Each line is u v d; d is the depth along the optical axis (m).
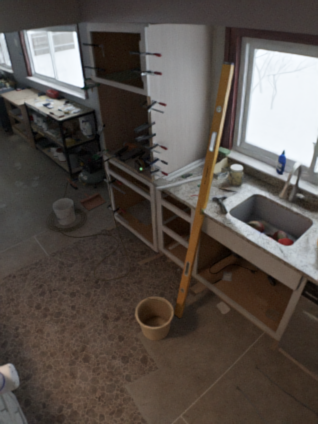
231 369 2.057
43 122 4.558
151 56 1.918
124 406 1.873
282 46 1.869
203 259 2.590
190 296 2.623
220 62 2.248
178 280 2.778
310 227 2.013
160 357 2.165
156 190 2.516
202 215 2.081
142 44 1.866
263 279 2.500
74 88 4.493
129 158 2.829
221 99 1.803
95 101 4.034
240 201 2.177
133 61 2.676
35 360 2.149
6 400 1.499
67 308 2.551
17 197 4.034
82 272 2.895
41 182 4.336
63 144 4.199
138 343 2.266
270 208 2.233
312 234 1.850
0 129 6.313
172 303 2.569
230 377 2.009
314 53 1.770
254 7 1.200
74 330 2.370
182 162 2.605
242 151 2.533
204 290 2.670
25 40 5.291
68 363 2.133
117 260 3.016
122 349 2.227
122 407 1.868
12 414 1.447
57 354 2.193
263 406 1.828
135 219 3.318
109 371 2.081
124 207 3.443
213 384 1.976
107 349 2.229
